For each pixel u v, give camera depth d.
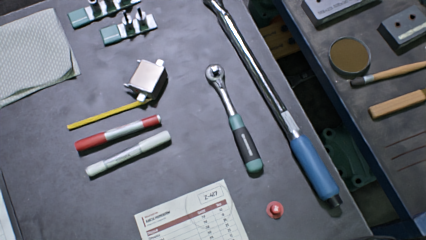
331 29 0.787
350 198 0.634
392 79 0.751
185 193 0.637
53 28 0.720
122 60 0.716
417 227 0.626
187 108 0.685
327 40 0.779
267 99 0.671
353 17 0.796
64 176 0.647
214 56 0.718
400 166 0.696
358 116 0.727
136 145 0.646
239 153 0.659
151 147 0.647
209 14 0.747
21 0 1.770
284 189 0.639
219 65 0.695
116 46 0.725
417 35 0.753
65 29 0.737
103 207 0.630
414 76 0.753
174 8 0.752
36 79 0.698
